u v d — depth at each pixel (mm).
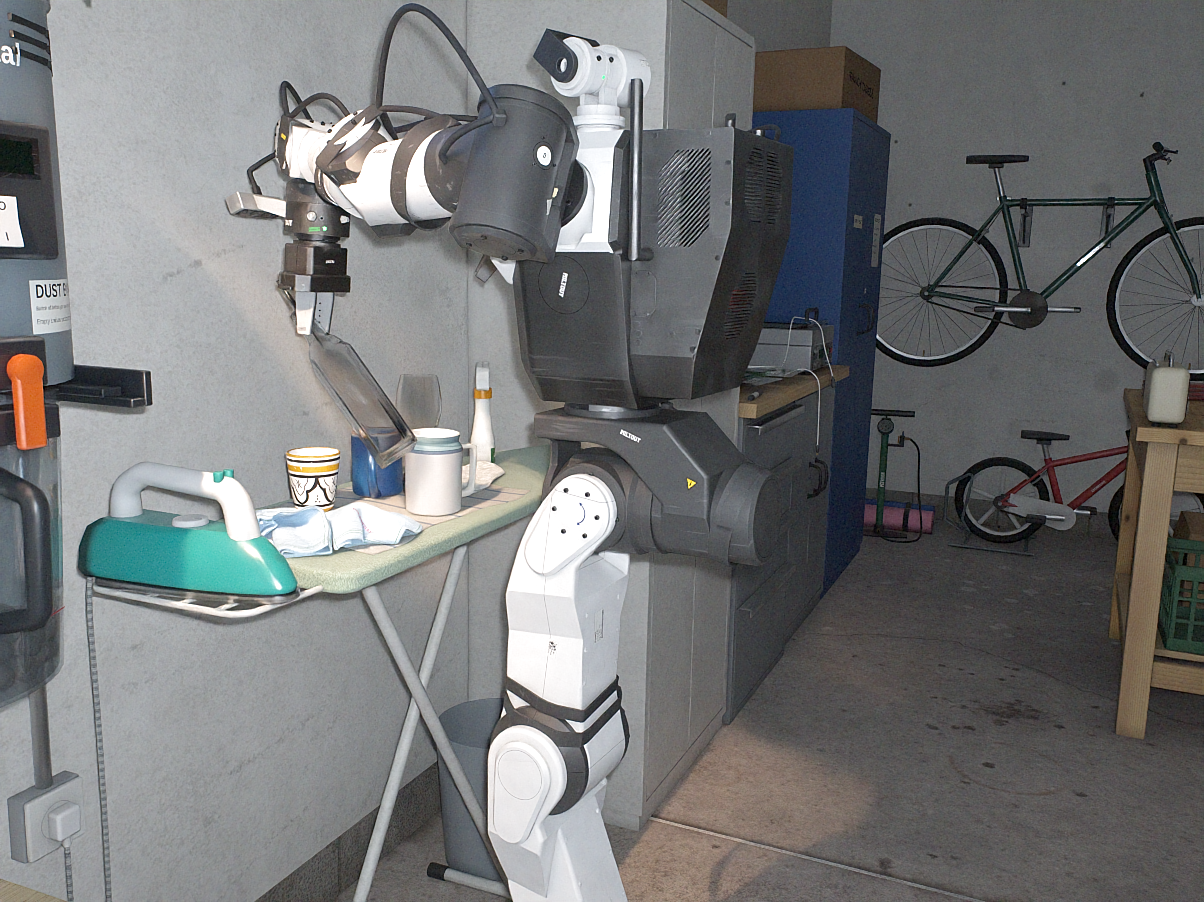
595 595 1332
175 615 1654
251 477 1779
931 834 2404
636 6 2087
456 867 2204
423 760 2364
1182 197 4721
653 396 1193
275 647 1874
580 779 1332
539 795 1320
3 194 949
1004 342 5106
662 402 1349
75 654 1493
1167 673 2876
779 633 3390
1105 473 5017
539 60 1222
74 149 1419
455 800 2163
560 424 1269
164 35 1536
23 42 979
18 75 973
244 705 1816
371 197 1178
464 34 2247
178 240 1591
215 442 1696
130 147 1499
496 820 1358
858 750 2805
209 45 1614
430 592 2324
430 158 1091
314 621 1966
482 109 1048
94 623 1517
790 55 3842
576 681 1329
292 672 1923
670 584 2402
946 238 5140
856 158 3846
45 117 1021
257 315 1756
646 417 1260
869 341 4446
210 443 1687
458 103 2249
